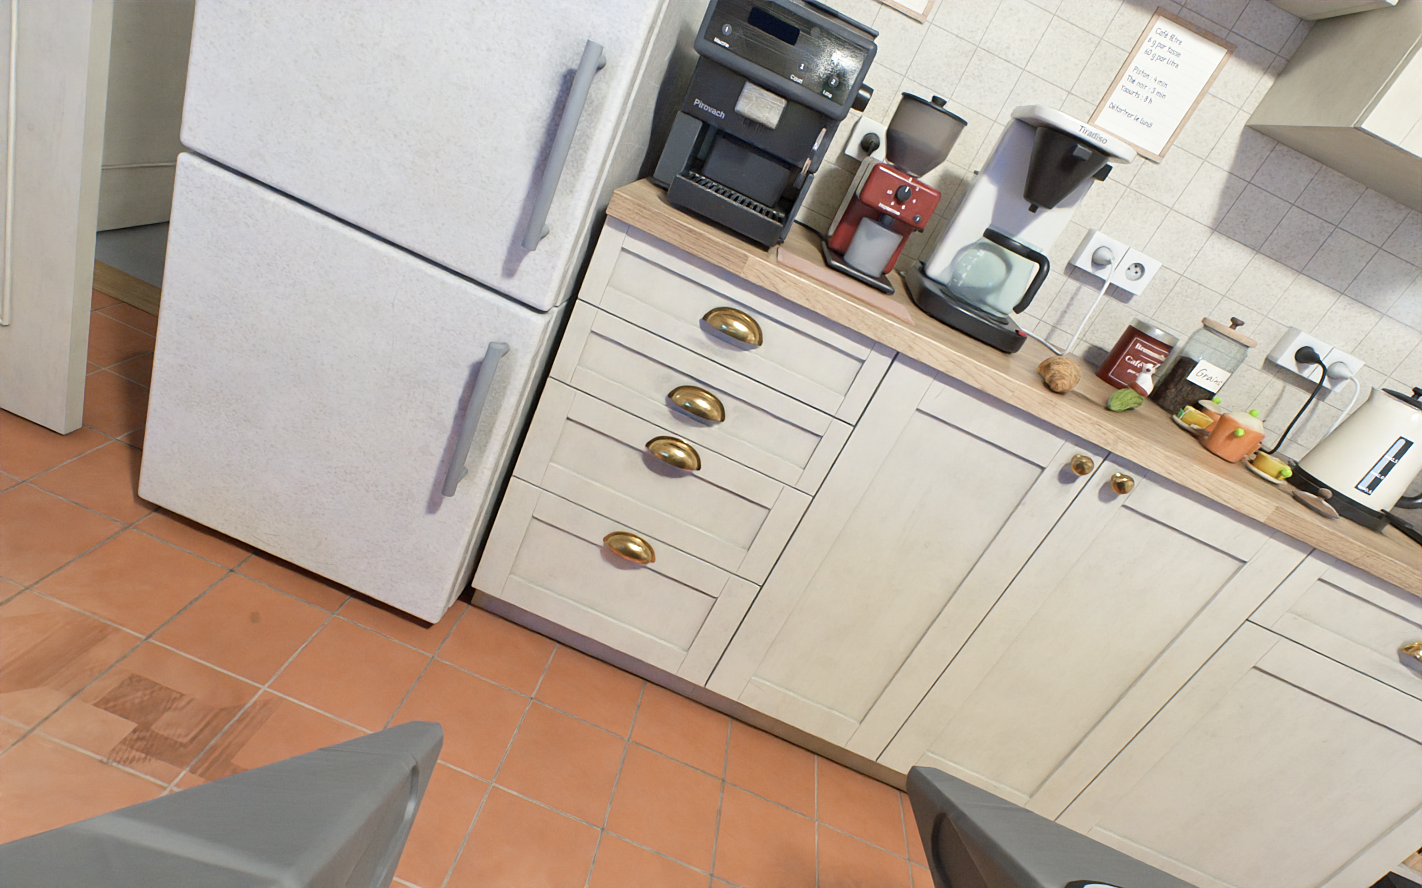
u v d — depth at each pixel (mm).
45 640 1155
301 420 1295
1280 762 1424
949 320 1323
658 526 1377
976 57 1539
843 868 1408
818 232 1648
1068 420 1186
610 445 1332
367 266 1170
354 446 1302
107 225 2237
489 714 1373
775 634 1439
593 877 1196
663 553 1398
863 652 1441
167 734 1112
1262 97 1506
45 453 1459
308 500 1359
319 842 61
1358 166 1430
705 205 1179
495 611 1588
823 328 1196
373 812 71
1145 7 1471
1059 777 1492
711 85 1227
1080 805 1513
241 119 1105
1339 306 1640
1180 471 1196
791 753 1603
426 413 1260
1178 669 1362
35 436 1484
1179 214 1607
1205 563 1283
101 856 55
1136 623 1345
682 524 1369
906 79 1570
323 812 67
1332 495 1365
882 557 1354
